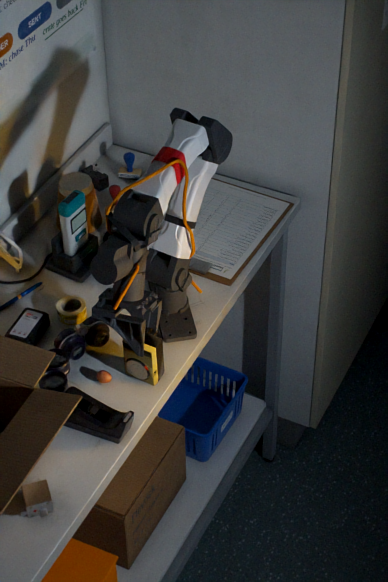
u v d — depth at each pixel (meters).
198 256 2.357
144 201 1.981
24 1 2.165
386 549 2.863
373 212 2.887
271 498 2.989
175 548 2.584
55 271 2.312
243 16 2.317
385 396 3.270
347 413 3.220
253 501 2.982
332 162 2.449
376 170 2.777
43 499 1.840
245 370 3.001
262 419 2.910
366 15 2.282
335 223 2.552
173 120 2.058
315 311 2.743
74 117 2.512
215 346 2.998
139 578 2.523
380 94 2.586
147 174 1.984
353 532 2.904
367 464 3.076
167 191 1.984
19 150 2.336
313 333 2.793
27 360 1.908
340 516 2.943
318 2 2.215
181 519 2.646
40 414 1.805
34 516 1.849
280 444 3.133
